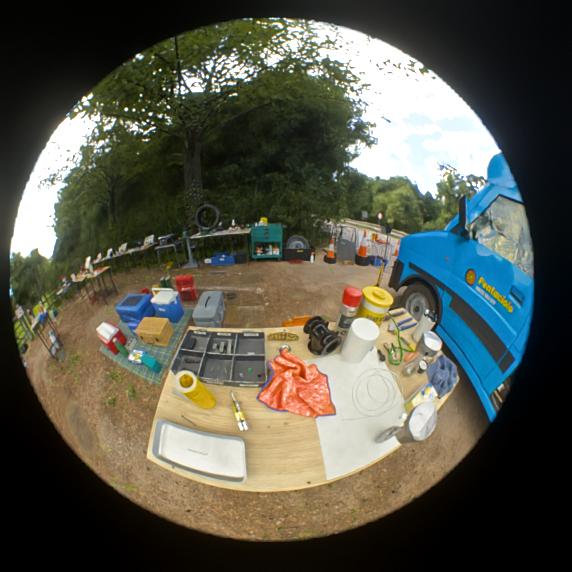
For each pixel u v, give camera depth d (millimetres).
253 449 159
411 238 1213
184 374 239
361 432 158
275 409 264
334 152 3432
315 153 4430
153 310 1740
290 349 466
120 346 856
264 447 166
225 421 228
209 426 204
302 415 241
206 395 245
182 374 236
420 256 1084
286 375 303
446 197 6713
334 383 330
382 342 434
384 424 148
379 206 22799
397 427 100
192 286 2075
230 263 3587
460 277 475
